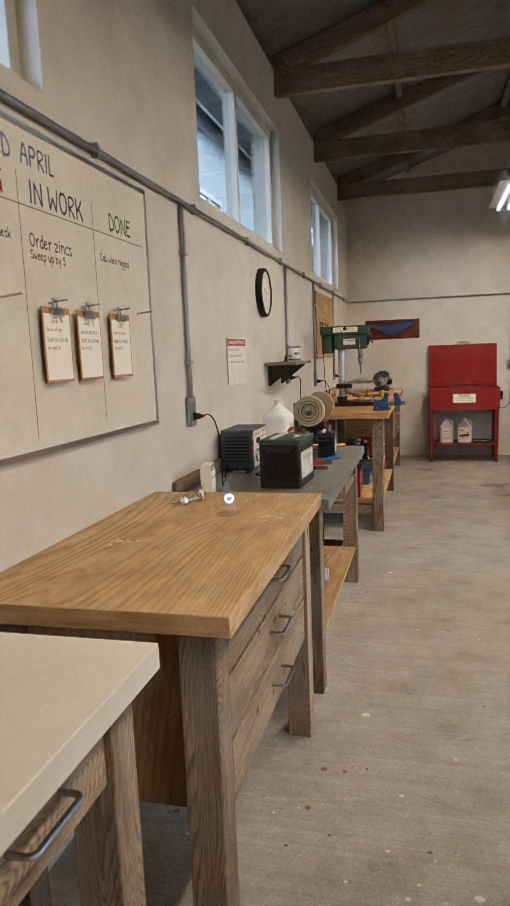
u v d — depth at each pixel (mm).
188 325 2836
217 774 1374
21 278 1675
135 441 2371
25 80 1809
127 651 1096
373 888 1725
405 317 8567
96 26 2093
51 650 1112
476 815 1979
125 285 2251
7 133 1619
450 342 8484
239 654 1542
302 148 5536
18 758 810
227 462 3254
